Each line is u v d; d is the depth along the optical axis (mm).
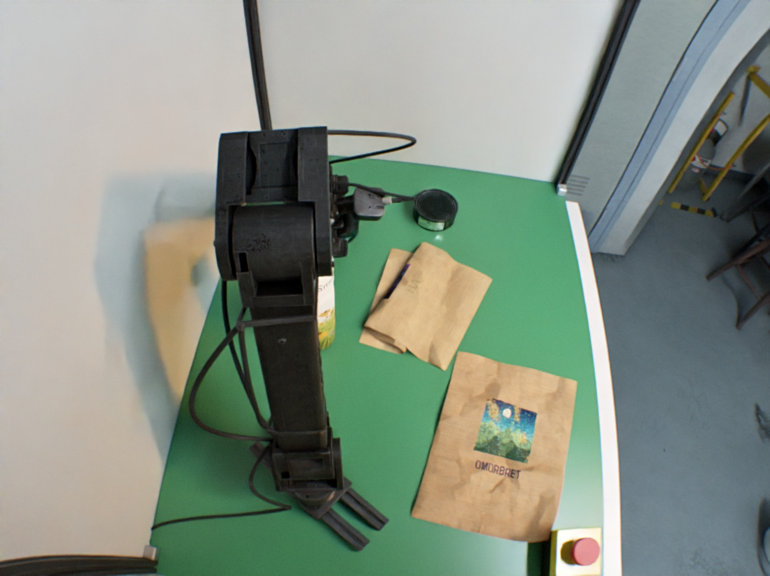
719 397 1557
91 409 403
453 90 787
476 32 679
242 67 719
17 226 278
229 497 571
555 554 489
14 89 251
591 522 555
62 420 350
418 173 933
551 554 501
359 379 680
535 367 697
